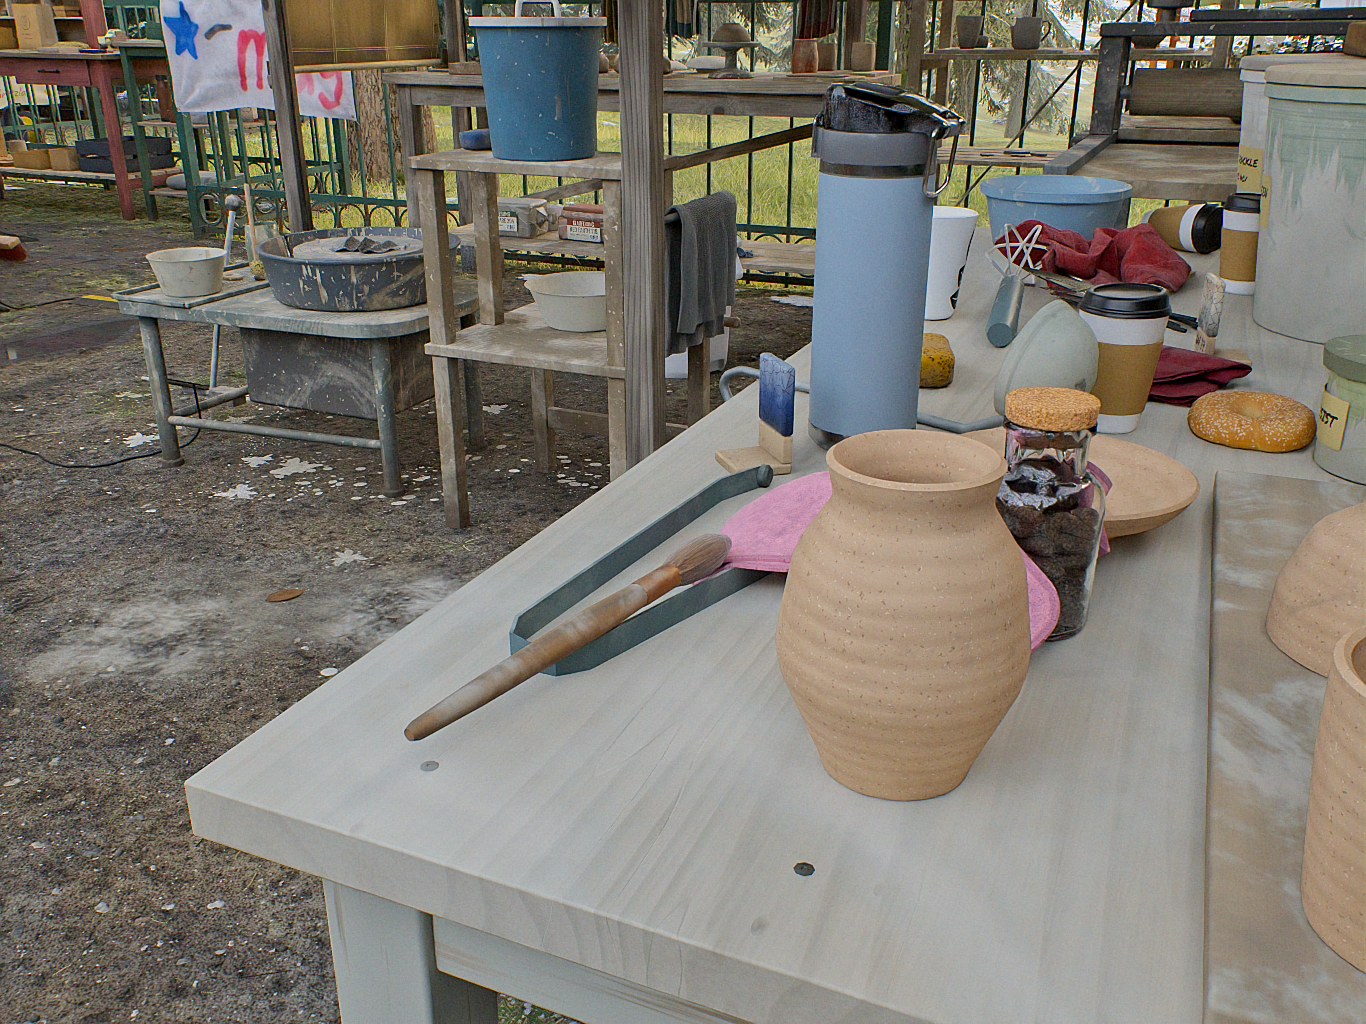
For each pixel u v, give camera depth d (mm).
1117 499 776
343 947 566
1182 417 977
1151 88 2419
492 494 2911
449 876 467
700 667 604
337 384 2884
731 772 521
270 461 3130
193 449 3218
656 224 2217
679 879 456
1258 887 429
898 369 859
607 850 472
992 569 461
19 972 1465
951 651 456
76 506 2846
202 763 1867
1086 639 631
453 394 2605
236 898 1582
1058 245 1406
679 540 751
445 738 546
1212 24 2305
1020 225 1476
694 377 2775
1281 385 1059
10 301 4875
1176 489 751
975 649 459
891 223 816
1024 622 478
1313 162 1140
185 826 1723
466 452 3192
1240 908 418
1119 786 511
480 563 2544
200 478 3016
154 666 2146
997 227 1663
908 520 454
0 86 11750
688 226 2356
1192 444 916
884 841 477
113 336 4349
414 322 2744
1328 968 393
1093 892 450
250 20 5568
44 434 3334
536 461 3043
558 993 524
